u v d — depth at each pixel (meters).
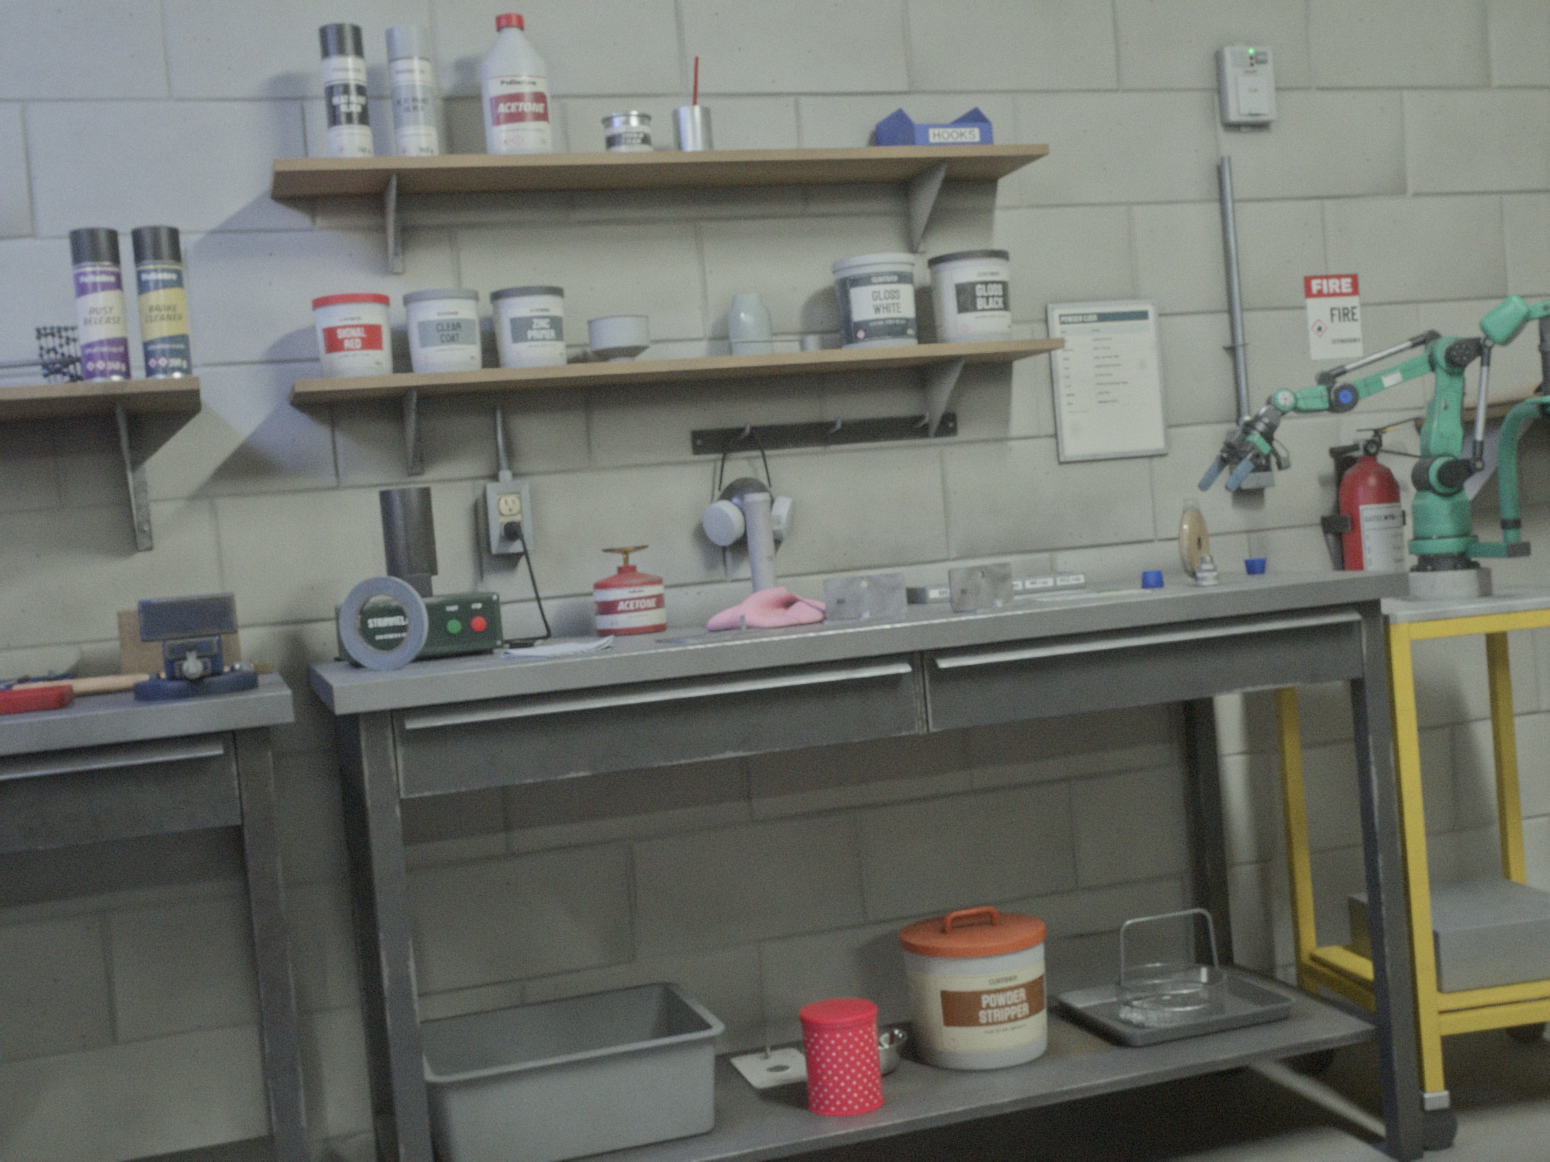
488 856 2.855
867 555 3.045
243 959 2.738
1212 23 3.245
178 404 2.595
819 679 2.387
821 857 3.022
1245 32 3.266
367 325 2.653
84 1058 2.670
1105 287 3.182
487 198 2.847
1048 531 3.148
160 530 2.700
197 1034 2.719
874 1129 2.481
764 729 2.388
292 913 2.760
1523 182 3.454
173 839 2.707
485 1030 2.690
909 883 3.071
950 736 3.091
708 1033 2.477
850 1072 2.532
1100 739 3.180
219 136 2.725
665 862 2.940
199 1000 2.719
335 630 2.778
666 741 2.347
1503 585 3.128
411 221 2.812
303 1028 2.765
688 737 2.356
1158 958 3.217
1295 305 3.300
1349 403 2.903
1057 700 2.519
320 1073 2.774
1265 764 3.283
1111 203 3.185
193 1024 2.716
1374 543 3.222
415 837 2.816
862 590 2.604
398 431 2.807
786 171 2.879
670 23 2.939
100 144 2.674
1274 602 2.591
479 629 2.516
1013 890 3.131
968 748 3.107
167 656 2.086
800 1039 3.011
